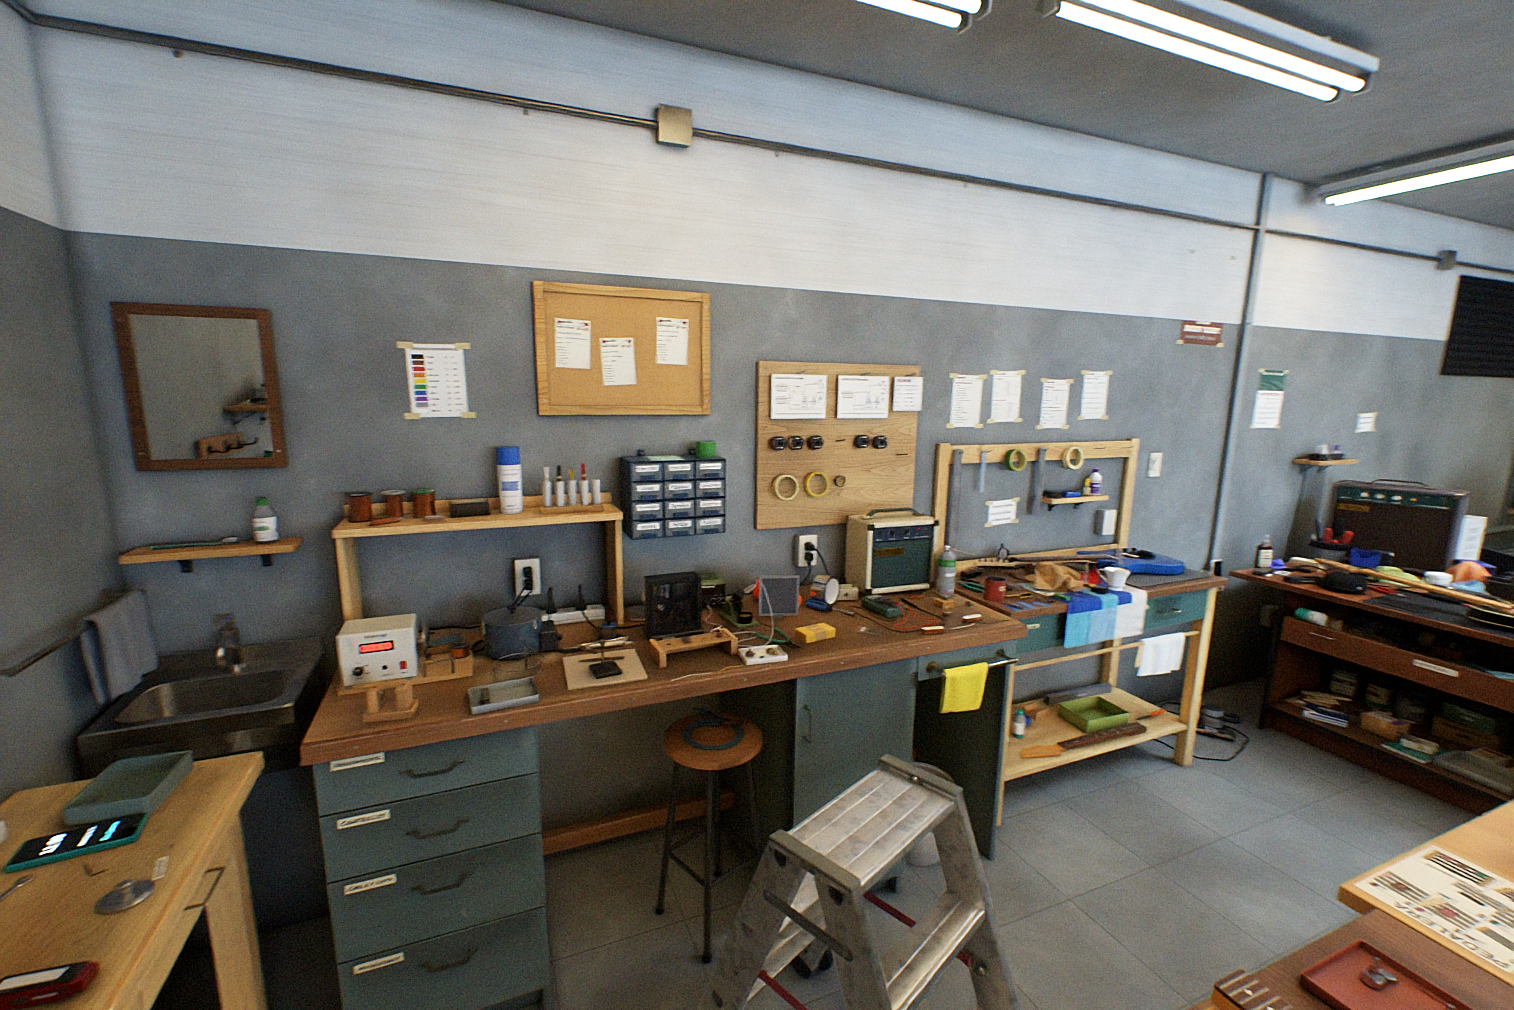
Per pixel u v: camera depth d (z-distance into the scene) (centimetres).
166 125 159.4
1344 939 97.1
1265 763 296.6
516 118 188.2
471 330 193.0
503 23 183.1
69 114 152.5
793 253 228.2
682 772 245.9
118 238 159.5
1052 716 296.3
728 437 230.4
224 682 175.1
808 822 136.4
